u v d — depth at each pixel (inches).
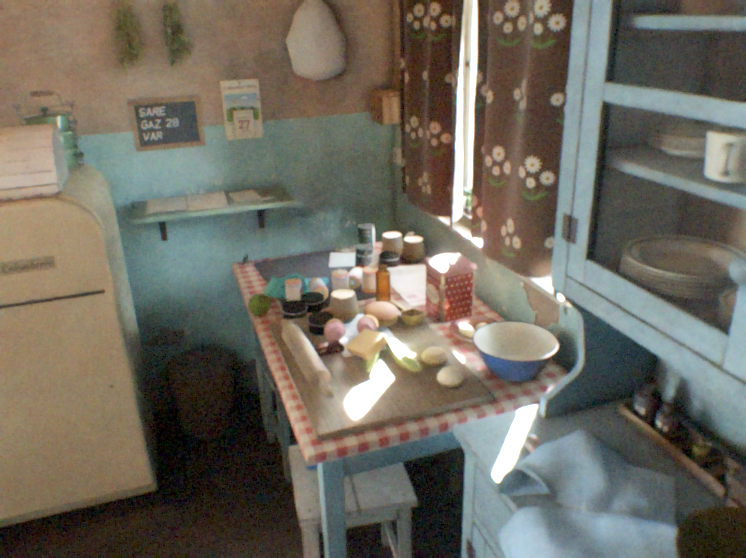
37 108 89.90
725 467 46.53
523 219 67.70
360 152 108.01
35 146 71.94
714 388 35.11
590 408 54.28
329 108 103.69
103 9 88.21
